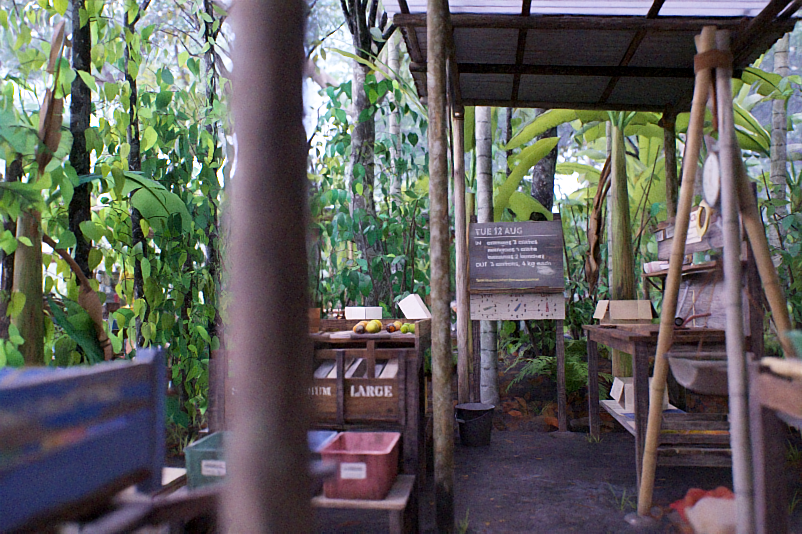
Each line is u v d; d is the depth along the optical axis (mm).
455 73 4052
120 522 1158
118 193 3641
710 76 2470
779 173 5946
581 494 3282
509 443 4487
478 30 3765
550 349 5586
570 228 7764
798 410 1468
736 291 2131
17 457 1080
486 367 5219
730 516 2208
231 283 571
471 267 4854
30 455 1072
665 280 4527
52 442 1263
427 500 3218
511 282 4809
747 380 2224
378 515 3000
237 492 554
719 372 2218
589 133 7296
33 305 3094
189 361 4826
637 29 3382
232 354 567
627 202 5314
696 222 3600
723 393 2307
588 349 4575
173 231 4512
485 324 5241
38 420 1083
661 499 3174
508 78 4509
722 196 2263
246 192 565
